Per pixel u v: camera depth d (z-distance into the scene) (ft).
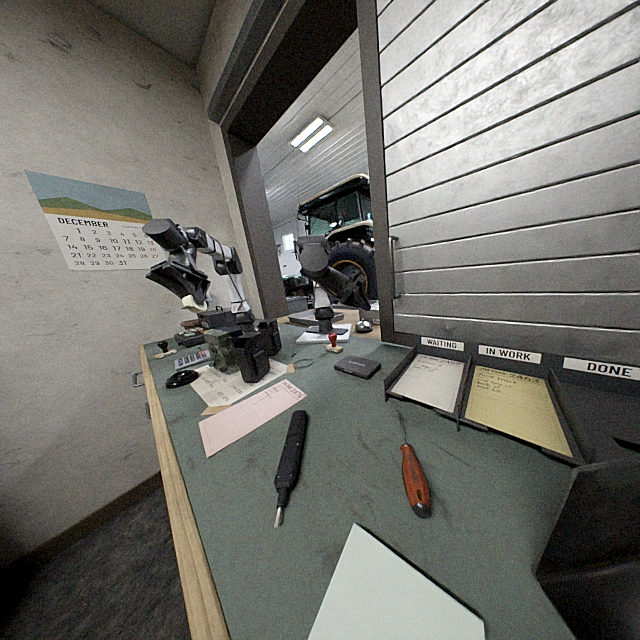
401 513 0.644
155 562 2.400
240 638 0.444
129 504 3.058
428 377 1.279
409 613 0.433
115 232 2.804
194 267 1.495
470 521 0.608
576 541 0.471
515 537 0.564
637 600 0.441
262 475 0.815
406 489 0.670
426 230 1.560
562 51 0.951
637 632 0.404
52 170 2.383
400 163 1.556
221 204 3.866
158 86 3.068
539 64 1.004
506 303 1.349
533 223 1.165
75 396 2.616
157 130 3.088
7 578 2.287
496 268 1.334
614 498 0.444
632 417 0.835
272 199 27.744
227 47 2.705
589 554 0.490
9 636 1.962
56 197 2.412
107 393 2.837
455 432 0.936
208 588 0.522
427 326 1.764
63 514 2.595
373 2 1.388
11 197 2.192
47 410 2.453
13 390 2.268
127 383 2.990
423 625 0.417
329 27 2.020
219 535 0.632
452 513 0.632
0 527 2.254
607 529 0.472
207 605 0.494
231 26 2.546
